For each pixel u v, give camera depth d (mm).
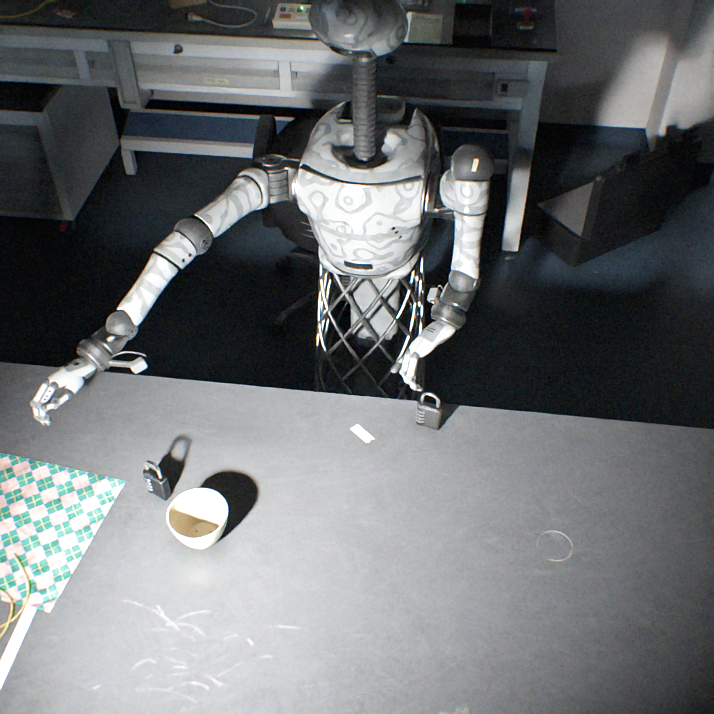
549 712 1265
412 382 1563
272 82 2947
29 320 3139
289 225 2562
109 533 1493
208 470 1584
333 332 2292
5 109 3059
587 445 1611
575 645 1336
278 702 1282
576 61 3633
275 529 1493
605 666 1312
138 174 3790
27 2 3033
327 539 1477
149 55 2944
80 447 1627
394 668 1315
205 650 1340
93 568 1445
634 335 3033
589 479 1556
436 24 2856
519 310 3133
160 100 4041
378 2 1406
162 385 1735
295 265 3333
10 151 3191
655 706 1268
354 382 2326
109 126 3644
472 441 1622
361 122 1621
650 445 1608
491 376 2906
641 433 1629
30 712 1277
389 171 1643
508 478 1561
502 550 1456
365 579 1422
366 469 1580
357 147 1664
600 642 1339
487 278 3261
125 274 3312
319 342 2094
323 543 1472
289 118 3684
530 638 1346
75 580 1430
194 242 1592
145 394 1719
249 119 3689
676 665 1311
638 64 3605
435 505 1522
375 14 1398
